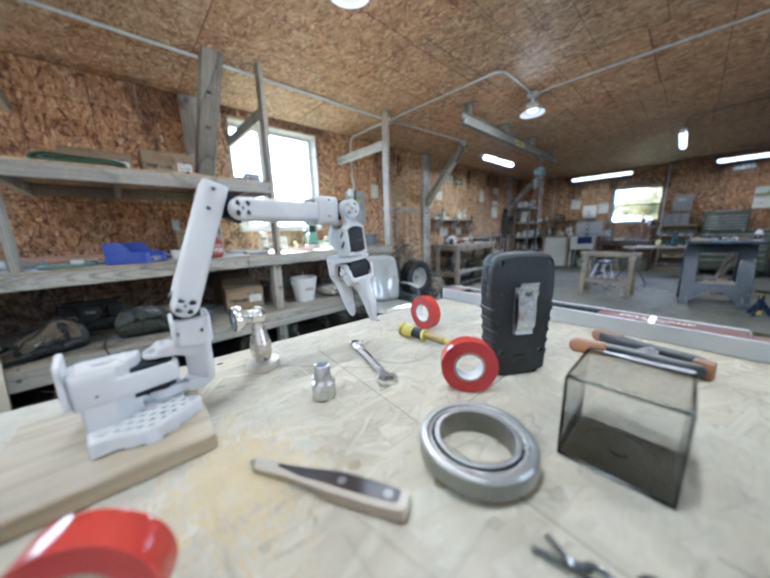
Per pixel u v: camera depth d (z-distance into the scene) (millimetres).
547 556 172
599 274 5500
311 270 3977
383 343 518
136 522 142
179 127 2788
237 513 208
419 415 313
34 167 1573
